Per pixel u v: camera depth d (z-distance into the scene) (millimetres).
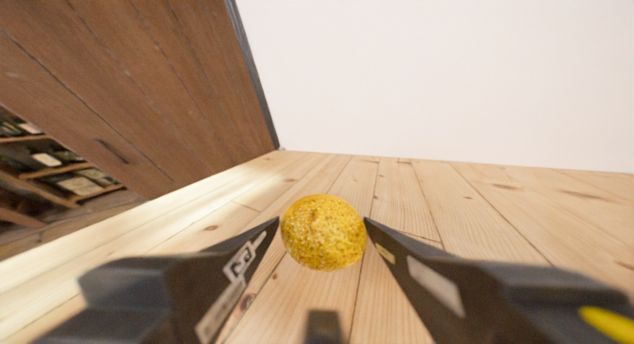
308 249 86
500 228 143
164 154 686
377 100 293
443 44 209
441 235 141
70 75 448
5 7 358
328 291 105
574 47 169
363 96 299
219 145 900
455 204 181
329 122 372
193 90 720
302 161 384
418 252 57
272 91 384
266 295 106
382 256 82
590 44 164
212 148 868
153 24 561
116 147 559
